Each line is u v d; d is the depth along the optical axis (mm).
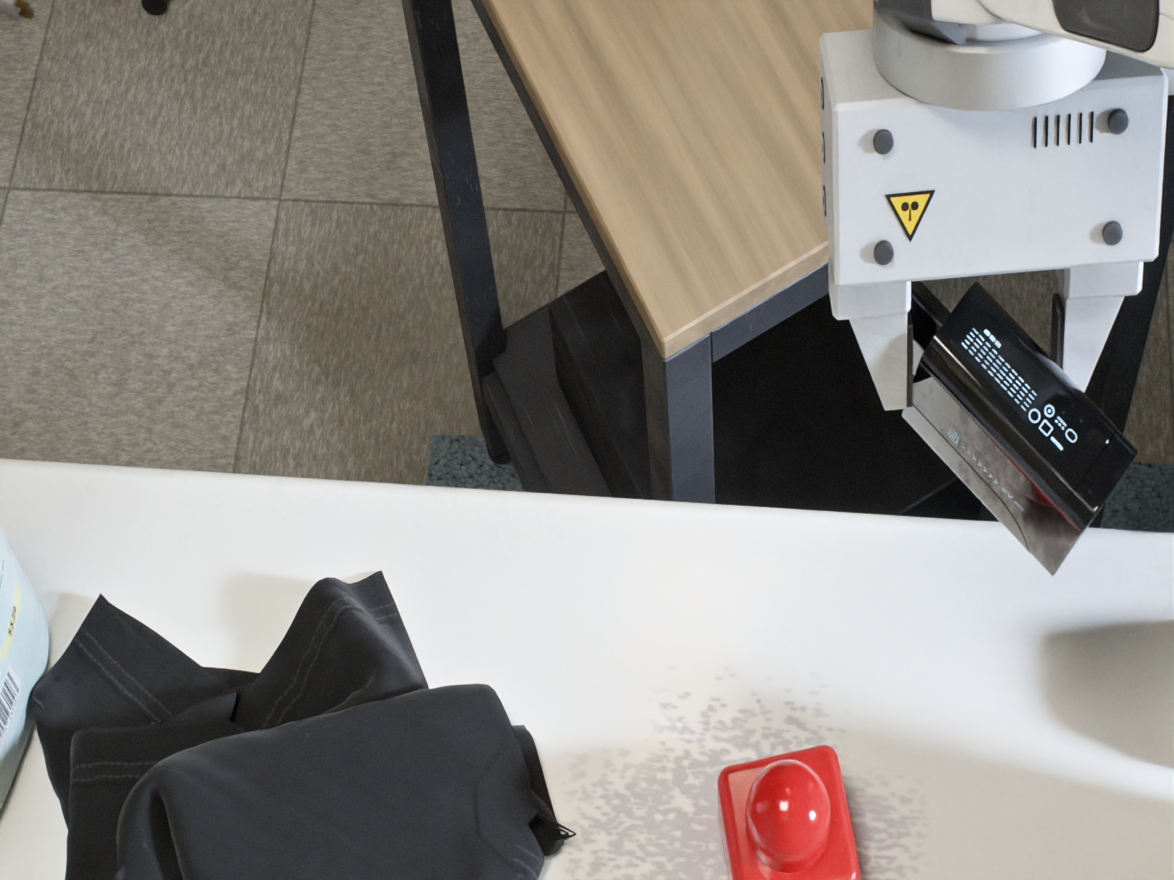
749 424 1617
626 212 1117
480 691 794
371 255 2036
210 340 2010
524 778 786
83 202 2098
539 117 1179
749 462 1602
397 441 1942
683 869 778
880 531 832
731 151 1128
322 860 761
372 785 774
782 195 1112
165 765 761
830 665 809
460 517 853
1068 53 552
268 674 823
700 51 1159
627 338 1661
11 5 2191
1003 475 623
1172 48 499
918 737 793
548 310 1802
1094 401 1432
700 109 1142
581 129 1144
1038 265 589
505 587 837
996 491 637
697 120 1139
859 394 1619
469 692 792
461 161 1585
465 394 1957
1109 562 816
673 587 830
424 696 788
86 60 2179
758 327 1122
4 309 2050
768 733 798
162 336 2018
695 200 1116
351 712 785
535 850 776
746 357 1643
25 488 879
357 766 775
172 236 2069
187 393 1987
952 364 612
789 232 1102
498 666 822
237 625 841
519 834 776
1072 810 774
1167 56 501
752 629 819
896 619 815
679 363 1103
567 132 1144
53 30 2201
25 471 882
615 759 801
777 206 1109
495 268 2015
